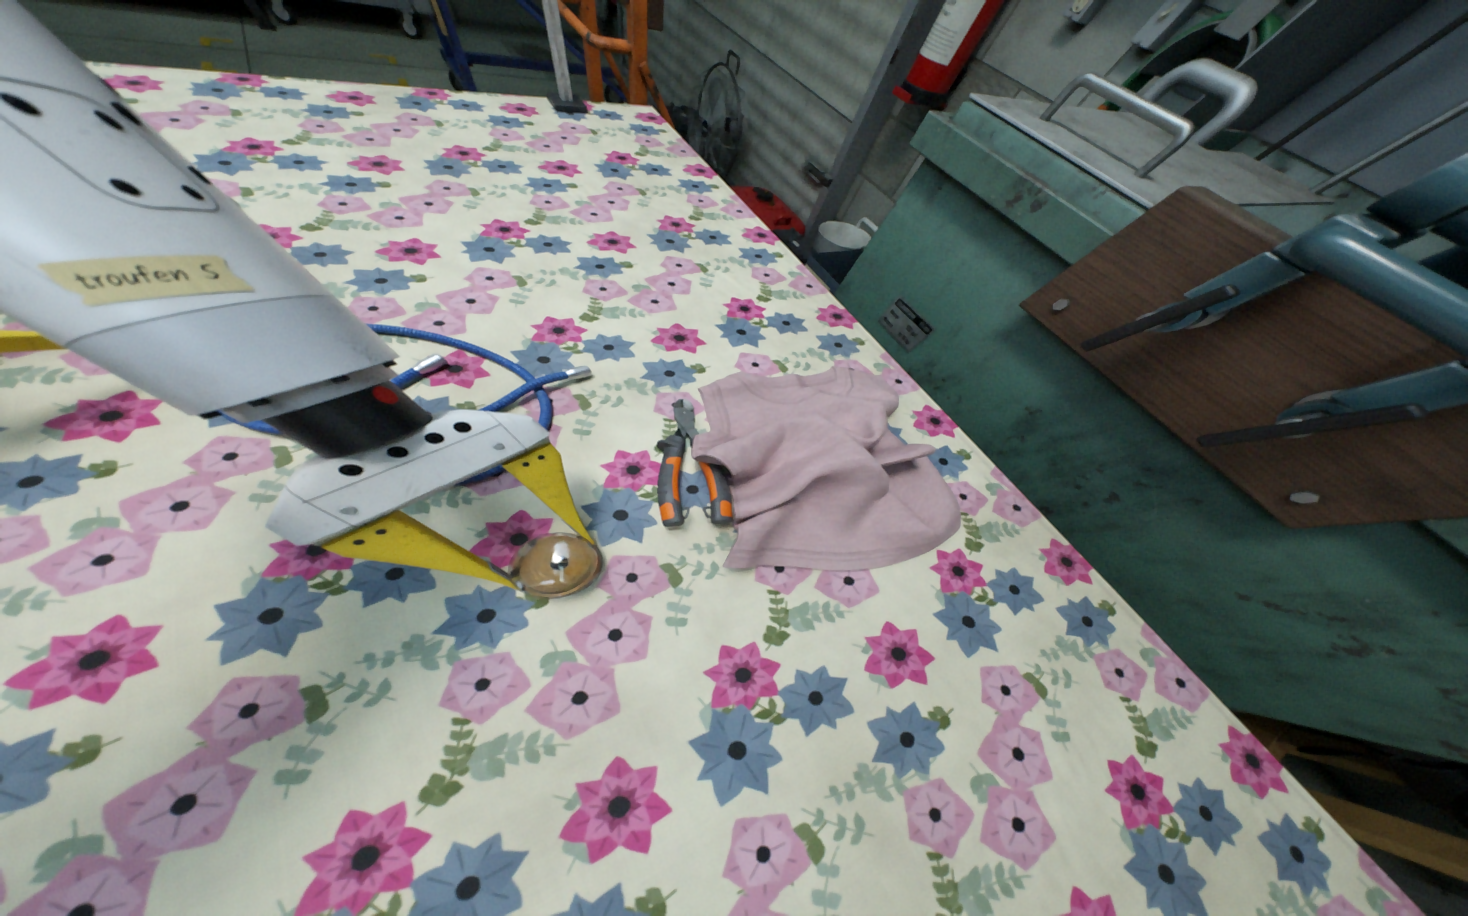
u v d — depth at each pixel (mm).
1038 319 432
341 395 144
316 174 457
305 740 217
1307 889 275
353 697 230
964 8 907
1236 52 710
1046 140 383
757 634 291
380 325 354
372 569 265
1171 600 454
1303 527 328
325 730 221
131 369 113
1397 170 574
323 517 166
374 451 168
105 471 265
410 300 389
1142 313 357
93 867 183
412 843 206
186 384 118
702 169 643
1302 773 1011
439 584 268
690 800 236
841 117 1347
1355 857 292
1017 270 448
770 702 270
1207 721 324
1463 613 291
